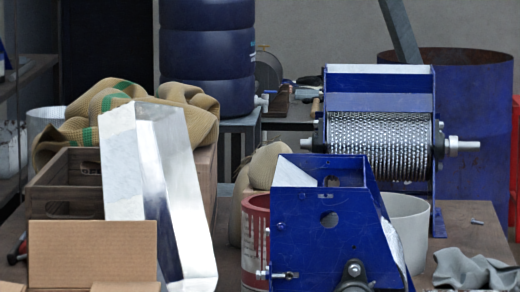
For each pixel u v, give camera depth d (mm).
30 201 2632
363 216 2343
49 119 3654
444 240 3442
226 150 7180
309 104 5559
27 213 2636
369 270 2359
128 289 2363
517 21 6990
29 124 3694
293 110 5431
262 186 3172
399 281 2360
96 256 2407
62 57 8856
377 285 2363
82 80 8845
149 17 8753
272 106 5307
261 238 2931
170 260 3006
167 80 4128
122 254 2407
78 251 2406
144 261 2408
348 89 3546
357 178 2596
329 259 2359
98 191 2622
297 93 5781
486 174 6133
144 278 2409
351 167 2589
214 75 4072
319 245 2356
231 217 3374
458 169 6084
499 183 6197
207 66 4065
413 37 6093
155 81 7135
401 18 6014
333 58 7069
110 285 2384
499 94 6110
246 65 4124
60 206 2899
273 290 2374
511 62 6173
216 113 3424
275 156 3163
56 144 3206
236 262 3254
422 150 3497
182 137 3133
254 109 4284
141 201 2473
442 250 3129
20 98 7658
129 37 8782
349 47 7055
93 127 3201
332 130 3511
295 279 2368
